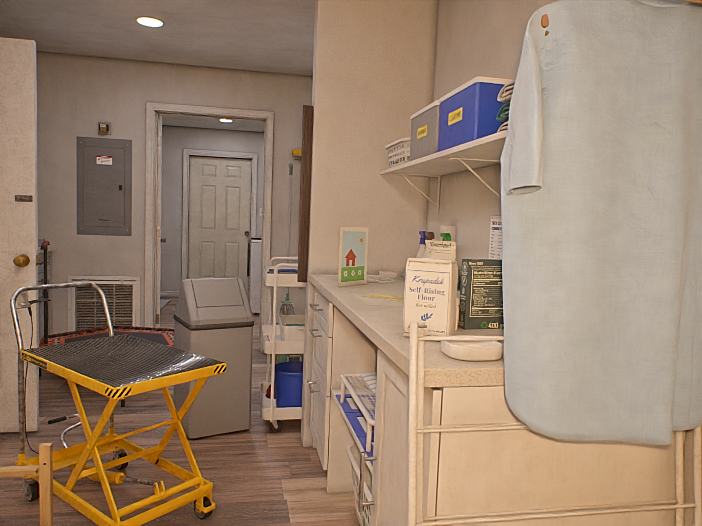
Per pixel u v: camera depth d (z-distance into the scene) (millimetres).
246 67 4556
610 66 882
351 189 2822
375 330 1427
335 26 2732
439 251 2014
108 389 1779
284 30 3622
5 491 2320
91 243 4540
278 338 3371
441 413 1085
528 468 1130
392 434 1379
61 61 4375
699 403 979
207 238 8056
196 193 7969
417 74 2833
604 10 879
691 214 951
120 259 4594
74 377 1918
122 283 4611
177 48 4108
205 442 2901
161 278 7891
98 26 3688
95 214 4518
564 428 913
